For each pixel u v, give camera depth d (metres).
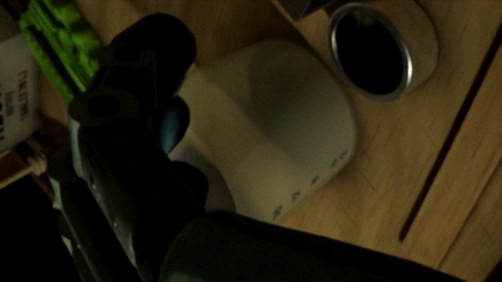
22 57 0.722
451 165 0.412
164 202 0.117
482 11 0.358
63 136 0.776
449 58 0.385
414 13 0.379
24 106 0.773
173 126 0.192
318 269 0.101
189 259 0.107
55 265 2.191
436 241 0.448
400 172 0.449
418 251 0.463
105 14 0.607
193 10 0.521
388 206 0.471
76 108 0.134
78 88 0.666
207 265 0.106
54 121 0.775
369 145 0.458
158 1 0.546
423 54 0.379
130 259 0.121
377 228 0.488
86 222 0.140
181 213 0.116
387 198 0.468
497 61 0.360
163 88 0.155
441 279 0.099
